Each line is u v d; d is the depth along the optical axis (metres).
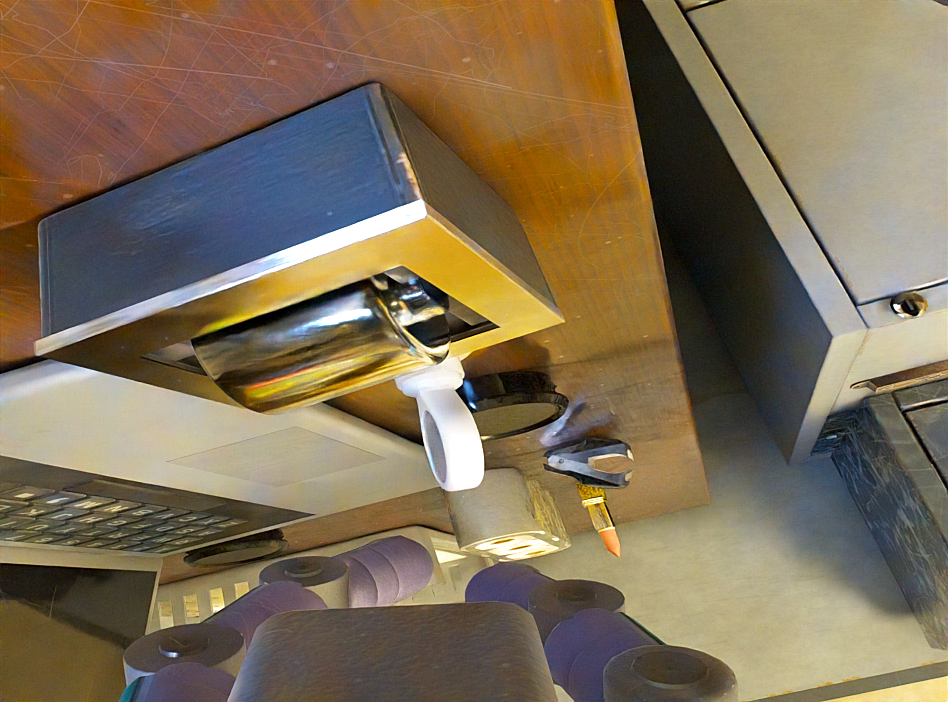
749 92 0.679
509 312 0.249
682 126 0.801
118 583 0.590
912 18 0.673
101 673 0.571
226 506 0.524
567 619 0.114
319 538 0.769
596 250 0.321
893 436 0.769
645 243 0.324
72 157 0.213
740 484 1.109
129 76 0.191
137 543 0.565
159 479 0.441
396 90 0.213
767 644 1.033
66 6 0.169
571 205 0.285
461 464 0.307
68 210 0.229
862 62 0.667
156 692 0.086
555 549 0.763
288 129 0.210
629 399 0.533
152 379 0.244
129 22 0.176
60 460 0.382
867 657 1.005
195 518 0.532
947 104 0.638
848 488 1.040
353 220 0.194
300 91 0.206
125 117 0.203
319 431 0.418
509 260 0.237
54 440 0.356
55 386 0.307
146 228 0.216
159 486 0.452
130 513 0.488
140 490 0.448
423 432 0.339
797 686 1.009
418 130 0.215
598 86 0.228
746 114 0.673
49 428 0.343
